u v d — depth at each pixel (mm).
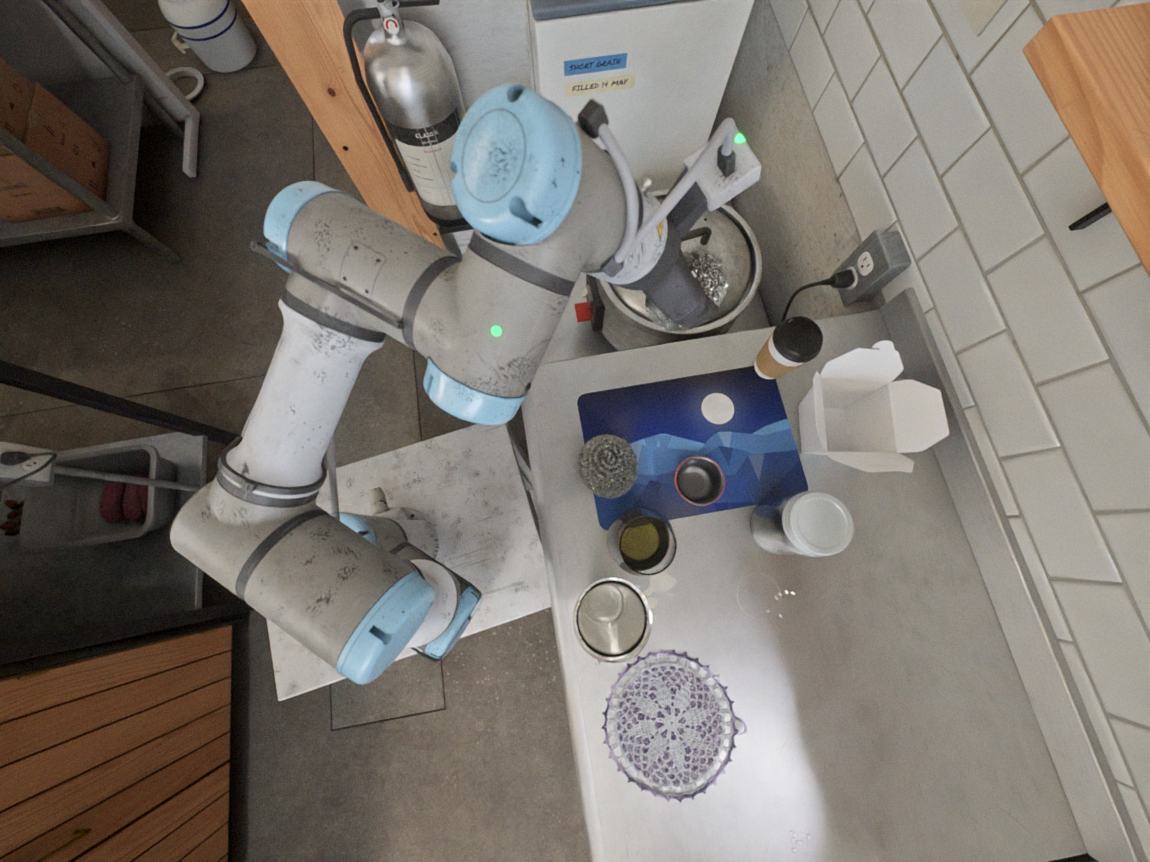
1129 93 269
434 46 812
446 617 465
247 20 2095
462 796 1313
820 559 615
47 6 1490
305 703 1376
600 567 613
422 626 425
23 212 1488
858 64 685
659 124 851
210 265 1766
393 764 1334
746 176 274
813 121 813
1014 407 538
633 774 552
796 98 849
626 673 579
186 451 1352
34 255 1780
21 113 1327
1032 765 552
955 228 576
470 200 199
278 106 1966
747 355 691
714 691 574
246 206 1835
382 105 851
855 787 547
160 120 1825
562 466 648
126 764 986
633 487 637
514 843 1284
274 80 2003
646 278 309
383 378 1643
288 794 1316
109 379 1646
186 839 1093
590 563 614
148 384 1641
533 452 657
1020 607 560
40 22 1526
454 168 208
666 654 584
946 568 611
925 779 549
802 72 813
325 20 972
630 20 669
